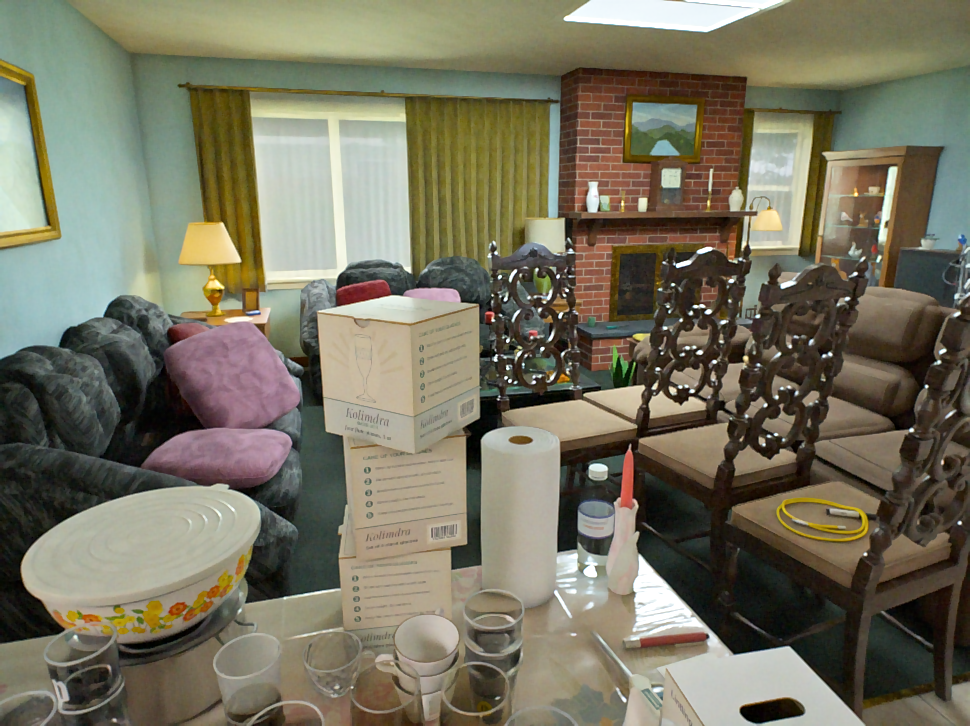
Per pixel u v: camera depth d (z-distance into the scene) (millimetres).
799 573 1760
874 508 1929
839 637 2096
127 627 751
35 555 804
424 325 799
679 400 2757
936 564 1748
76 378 2026
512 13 3574
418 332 790
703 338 3725
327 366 867
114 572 768
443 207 5340
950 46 4387
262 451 2191
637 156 5364
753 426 2096
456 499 906
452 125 5211
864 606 1605
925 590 1710
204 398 2521
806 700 661
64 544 830
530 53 4582
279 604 1068
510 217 5523
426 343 808
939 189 5339
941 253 4877
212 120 4726
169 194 4832
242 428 2594
